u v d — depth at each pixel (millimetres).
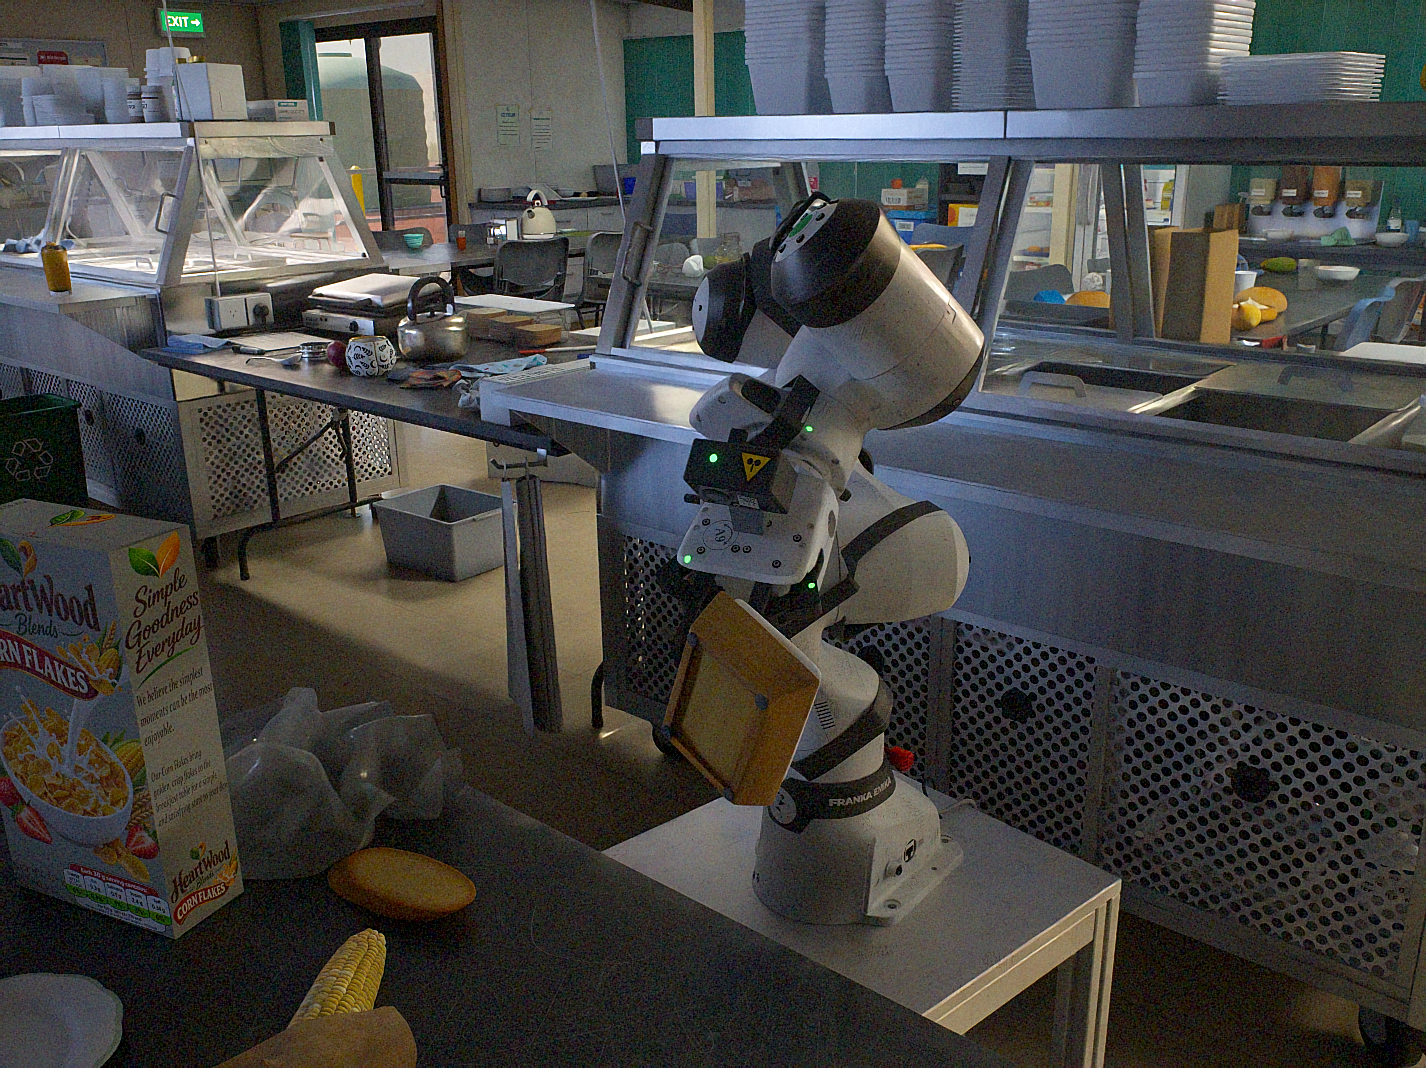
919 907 1203
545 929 980
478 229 7308
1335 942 1810
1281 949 1861
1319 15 6612
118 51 9384
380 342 3187
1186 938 2151
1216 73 1861
